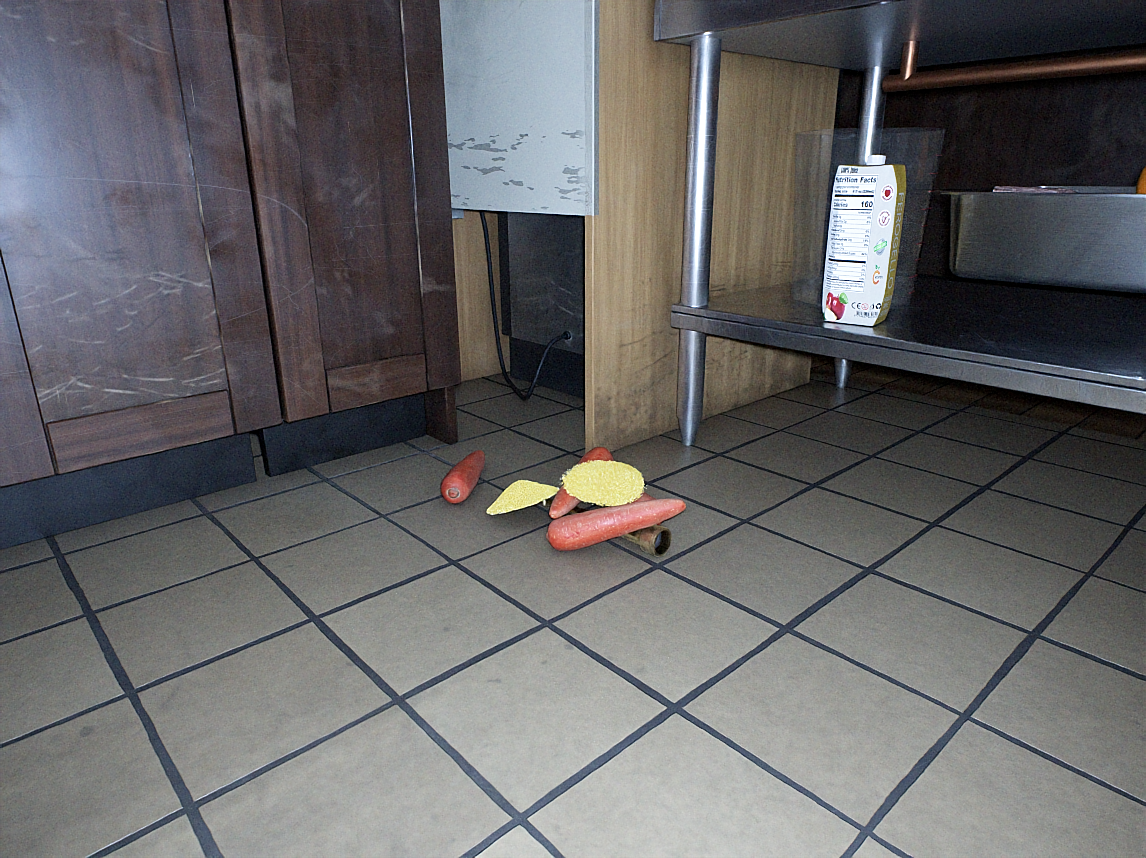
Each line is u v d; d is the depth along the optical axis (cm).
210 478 99.9
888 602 73.8
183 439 87.9
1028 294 115.0
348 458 112.2
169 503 97.1
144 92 77.9
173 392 86.5
